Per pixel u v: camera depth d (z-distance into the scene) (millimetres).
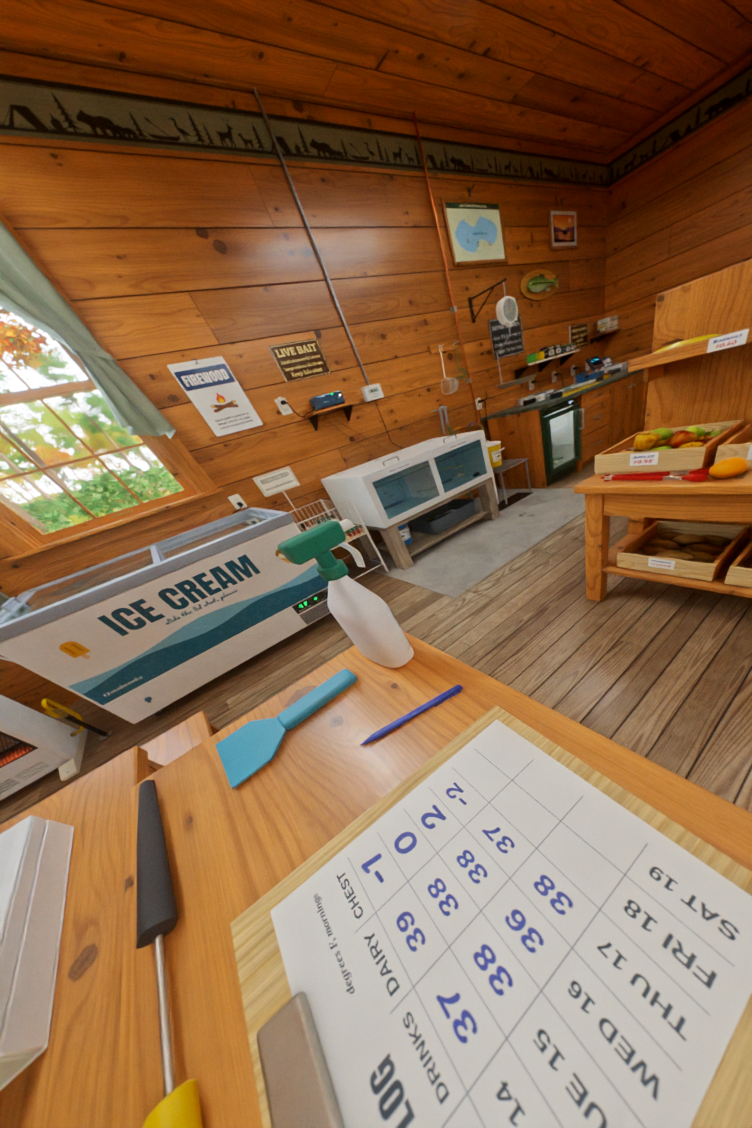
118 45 1239
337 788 329
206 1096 188
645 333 3437
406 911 232
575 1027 174
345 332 2095
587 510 1204
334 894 252
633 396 3287
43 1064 228
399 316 2263
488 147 2232
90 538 1696
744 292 910
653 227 2945
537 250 2755
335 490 2189
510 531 2379
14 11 1082
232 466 1976
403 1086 172
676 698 989
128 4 1143
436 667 441
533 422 2681
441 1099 166
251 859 293
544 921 210
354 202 1892
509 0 1482
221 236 1618
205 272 1627
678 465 1001
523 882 229
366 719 396
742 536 1167
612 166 2878
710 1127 144
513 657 1308
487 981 195
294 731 410
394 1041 186
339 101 1692
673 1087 154
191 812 349
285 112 1604
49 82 1215
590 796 263
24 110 1204
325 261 1905
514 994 189
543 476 2949
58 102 1239
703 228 2769
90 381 1551
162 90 1370
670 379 1134
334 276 1957
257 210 1663
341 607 405
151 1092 195
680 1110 149
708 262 2866
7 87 1171
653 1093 154
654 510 1047
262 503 2147
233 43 1337
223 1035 207
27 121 1215
